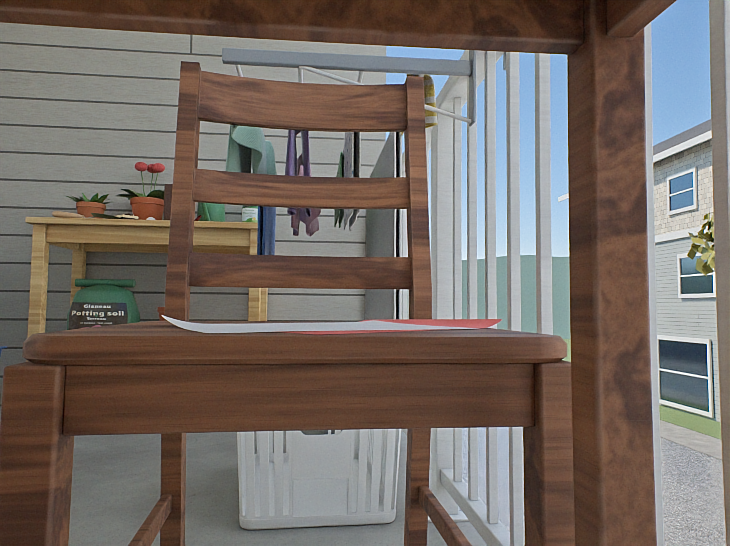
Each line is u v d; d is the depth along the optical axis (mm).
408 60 963
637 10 314
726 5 417
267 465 1149
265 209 1492
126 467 1585
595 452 331
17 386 379
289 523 1155
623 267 336
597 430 330
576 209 359
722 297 411
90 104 2664
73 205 2627
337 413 413
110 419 393
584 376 345
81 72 2670
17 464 376
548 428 424
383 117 914
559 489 422
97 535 1122
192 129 845
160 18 329
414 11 343
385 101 922
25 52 2652
